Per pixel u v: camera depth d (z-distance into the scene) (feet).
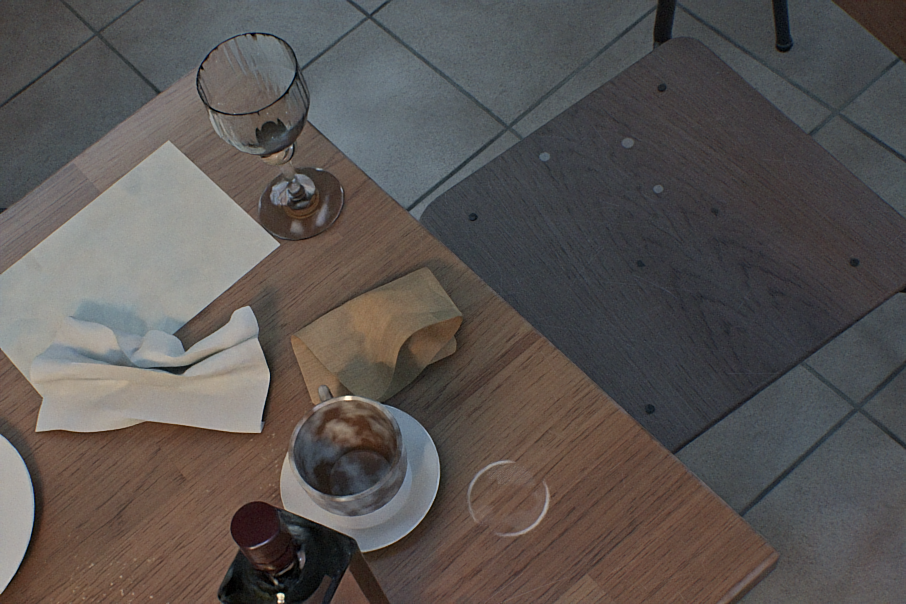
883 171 6.590
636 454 3.545
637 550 3.430
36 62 7.984
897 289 4.674
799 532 5.880
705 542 3.406
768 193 4.932
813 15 7.079
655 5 7.309
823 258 4.774
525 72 7.271
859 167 6.625
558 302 4.896
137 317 4.035
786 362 4.626
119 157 4.324
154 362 3.851
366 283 3.937
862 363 6.172
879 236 4.770
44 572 3.719
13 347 4.072
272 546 2.728
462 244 5.084
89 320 4.064
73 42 8.000
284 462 3.662
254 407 3.785
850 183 4.886
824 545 5.835
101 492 3.796
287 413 3.796
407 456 3.642
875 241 4.765
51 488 3.833
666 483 3.494
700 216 4.943
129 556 3.692
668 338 4.750
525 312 4.904
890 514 5.840
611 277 4.901
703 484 3.476
